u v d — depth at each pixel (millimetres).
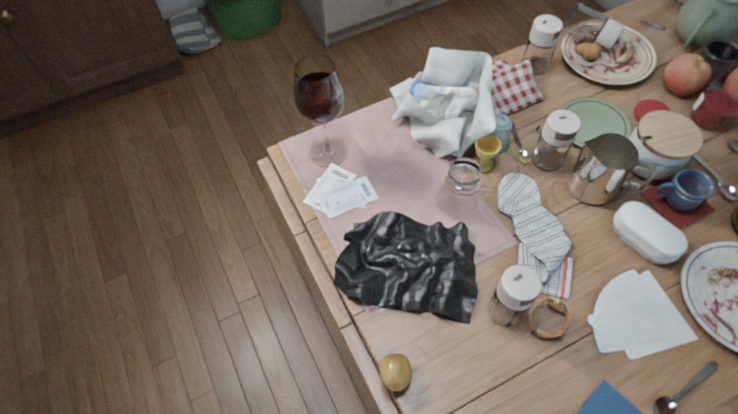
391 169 962
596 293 818
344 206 920
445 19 2333
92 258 1731
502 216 900
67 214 1830
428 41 2258
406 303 809
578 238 872
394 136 1004
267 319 1594
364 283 807
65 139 2021
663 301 804
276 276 1672
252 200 1836
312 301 1621
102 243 1761
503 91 1030
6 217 1832
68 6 1732
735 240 860
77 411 1466
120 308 1630
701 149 964
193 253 1729
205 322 1596
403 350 779
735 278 814
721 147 965
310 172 964
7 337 1591
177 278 1681
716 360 756
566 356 766
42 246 1763
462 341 783
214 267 1697
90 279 1689
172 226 1789
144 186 1885
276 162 981
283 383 1488
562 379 748
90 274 1699
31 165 1956
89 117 2080
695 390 734
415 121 1019
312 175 961
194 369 1519
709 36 1057
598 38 1074
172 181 1893
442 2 2394
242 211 1812
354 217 908
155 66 2062
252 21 2238
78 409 1469
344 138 1006
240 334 1571
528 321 797
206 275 1683
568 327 790
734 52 1021
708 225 877
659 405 723
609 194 871
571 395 736
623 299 803
